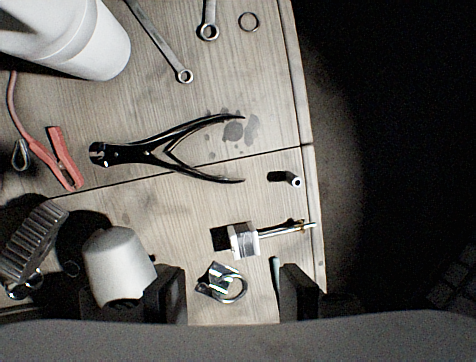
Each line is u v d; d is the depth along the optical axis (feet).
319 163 4.701
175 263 1.433
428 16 4.450
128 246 0.998
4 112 1.123
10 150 1.165
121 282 0.962
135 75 1.203
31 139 1.141
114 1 1.109
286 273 0.347
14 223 1.240
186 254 1.432
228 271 1.481
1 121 1.129
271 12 1.238
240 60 1.267
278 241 1.503
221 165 1.361
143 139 1.273
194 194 1.370
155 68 1.212
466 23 4.608
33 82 1.121
